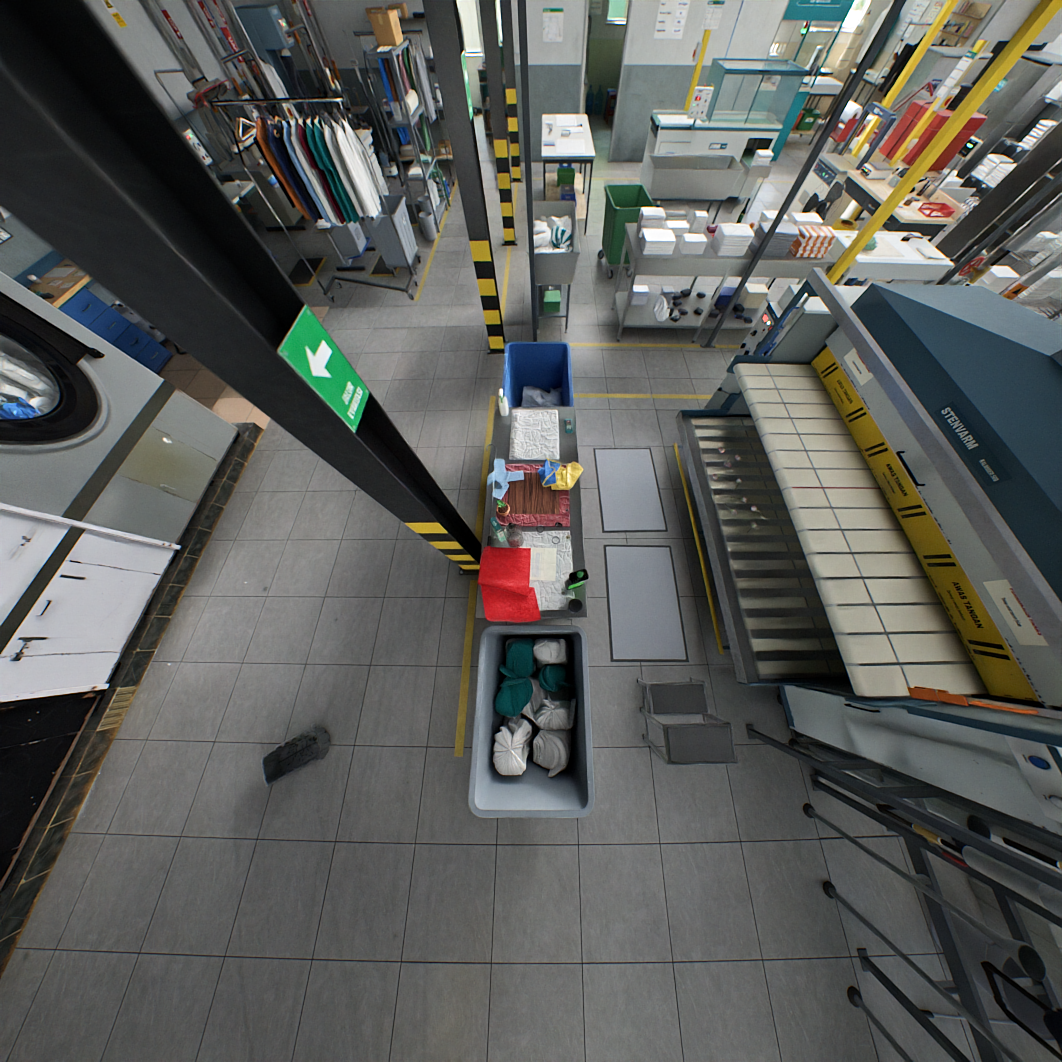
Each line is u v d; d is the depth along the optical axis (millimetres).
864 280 3697
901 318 1434
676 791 1805
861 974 1474
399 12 4410
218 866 1655
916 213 3290
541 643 1606
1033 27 1600
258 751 1888
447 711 1990
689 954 1514
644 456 2844
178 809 1761
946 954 1169
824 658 1752
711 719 1964
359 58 4898
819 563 1425
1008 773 934
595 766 1862
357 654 2136
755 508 2133
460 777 1839
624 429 2994
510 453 1790
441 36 1562
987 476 1147
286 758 1867
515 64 4981
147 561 2136
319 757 1781
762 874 1641
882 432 1533
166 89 3714
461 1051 1380
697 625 2215
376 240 3718
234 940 1532
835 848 1683
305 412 665
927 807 1192
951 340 1285
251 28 4306
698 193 3943
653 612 2248
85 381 1813
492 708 1527
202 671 2084
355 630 2205
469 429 2999
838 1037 1388
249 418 3095
